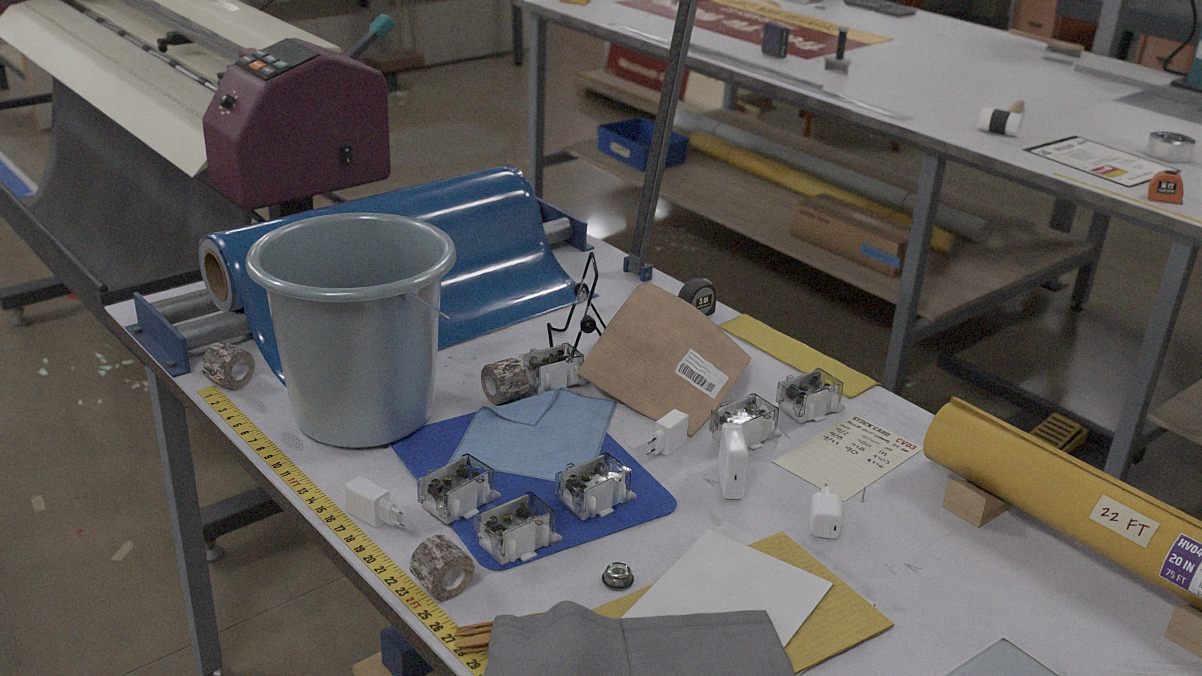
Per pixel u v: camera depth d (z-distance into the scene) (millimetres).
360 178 2444
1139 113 3308
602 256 2297
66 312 3793
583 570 1465
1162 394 3632
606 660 1293
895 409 1838
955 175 5295
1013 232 4052
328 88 2313
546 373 1808
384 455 1667
